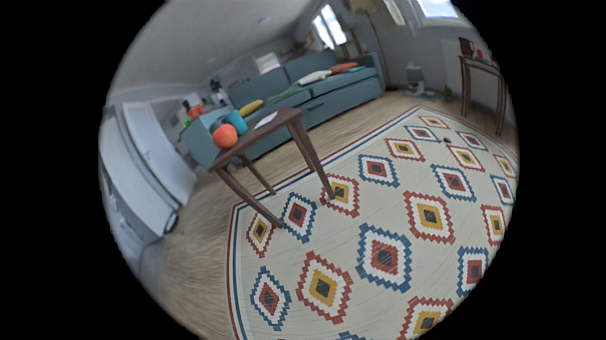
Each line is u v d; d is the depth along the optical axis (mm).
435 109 714
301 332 120
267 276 349
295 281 313
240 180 1091
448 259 127
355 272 281
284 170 928
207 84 3333
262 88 1536
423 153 505
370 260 293
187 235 695
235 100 1490
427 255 196
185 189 1409
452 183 302
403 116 843
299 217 554
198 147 973
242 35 1994
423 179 411
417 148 551
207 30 1011
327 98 1150
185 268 380
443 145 456
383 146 692
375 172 578
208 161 1075
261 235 535
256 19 1571
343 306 190
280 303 240
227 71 3269
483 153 218
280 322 163
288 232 507
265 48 3433
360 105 1386
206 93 3483
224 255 476
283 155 1125
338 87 1138
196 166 3279
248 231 579
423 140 566
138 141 588
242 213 713
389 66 1410
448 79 601
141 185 651
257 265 400
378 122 933
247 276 356
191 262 435
